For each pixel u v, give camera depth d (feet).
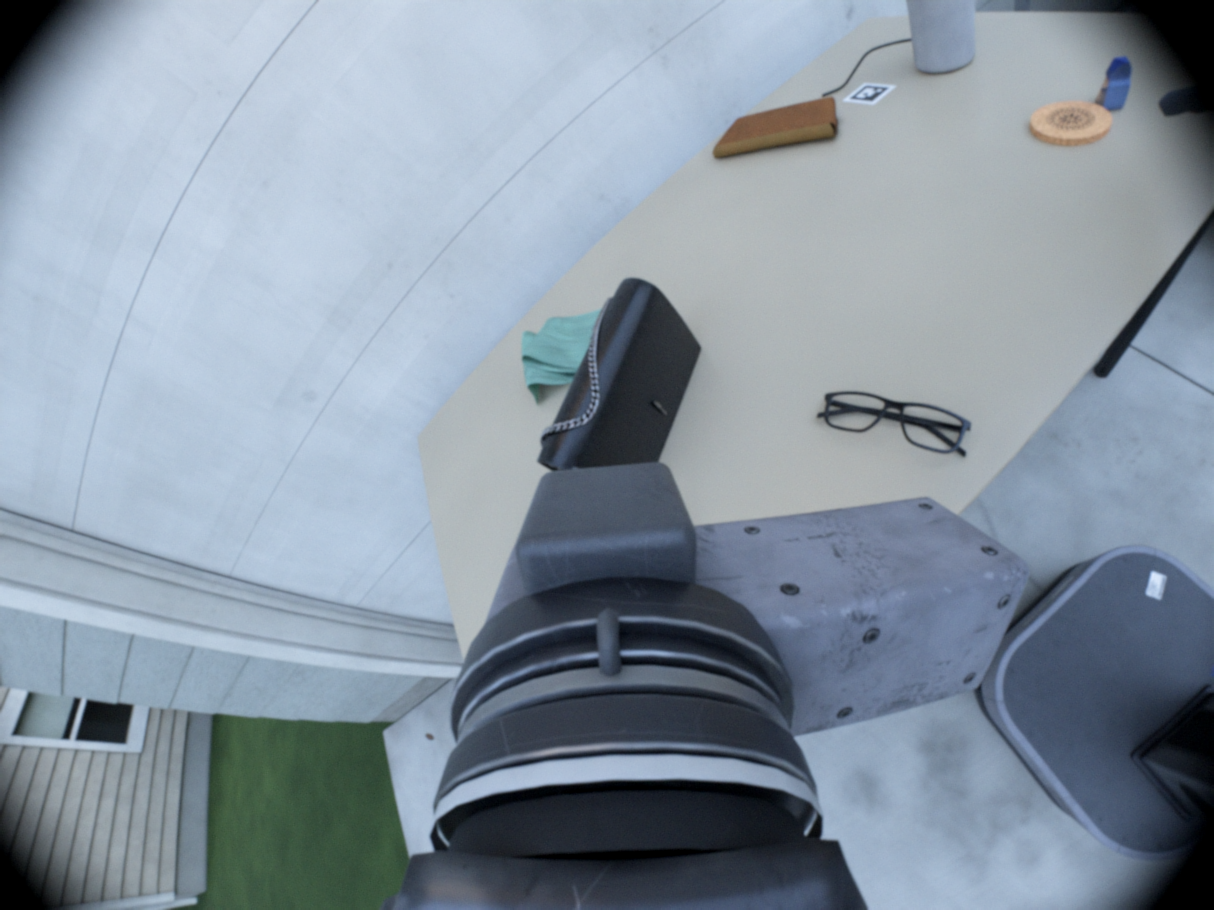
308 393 2.664
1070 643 1.521
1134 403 2.073
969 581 0.231
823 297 1.425
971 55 1.275
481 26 1.647
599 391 1.300
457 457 2.477
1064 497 2.279
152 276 1.679
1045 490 2.389
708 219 1.999
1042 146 1.009
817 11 2.087
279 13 1.224
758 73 2.339
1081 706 1.370
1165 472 1.818
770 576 0.277
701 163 2.266
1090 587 1.545
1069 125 0.926
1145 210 0.736
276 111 1.520
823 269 1.468
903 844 2.058
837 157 1.634
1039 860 1.511
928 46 1.324
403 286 2.520
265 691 3.861
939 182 1.258
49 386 1.620
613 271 2.295
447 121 1.946
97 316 1.610
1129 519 1.918
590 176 2.517
